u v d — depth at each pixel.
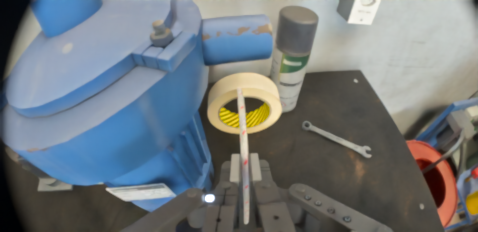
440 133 0.701
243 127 0.149
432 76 0.581
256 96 0.288
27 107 0.067
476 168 0.601
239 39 0.128
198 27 0.116
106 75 0.082
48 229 0.230
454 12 0.353
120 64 0.085
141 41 0.092
